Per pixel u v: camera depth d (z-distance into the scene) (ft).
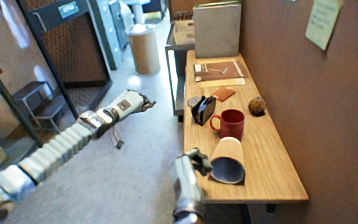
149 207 4.989
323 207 1.622
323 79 1.550
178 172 1.531
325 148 1.562
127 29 9.930
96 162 6.280
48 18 5.959
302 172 1.936
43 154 1.624
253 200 1.877
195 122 2.710
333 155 1.472
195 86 3.509
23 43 8.034
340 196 1.416
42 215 5.091
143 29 9.537
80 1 7.428
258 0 3.031
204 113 2.575
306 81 1.793
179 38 5.551
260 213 3.428
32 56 8.445
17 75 7.699
